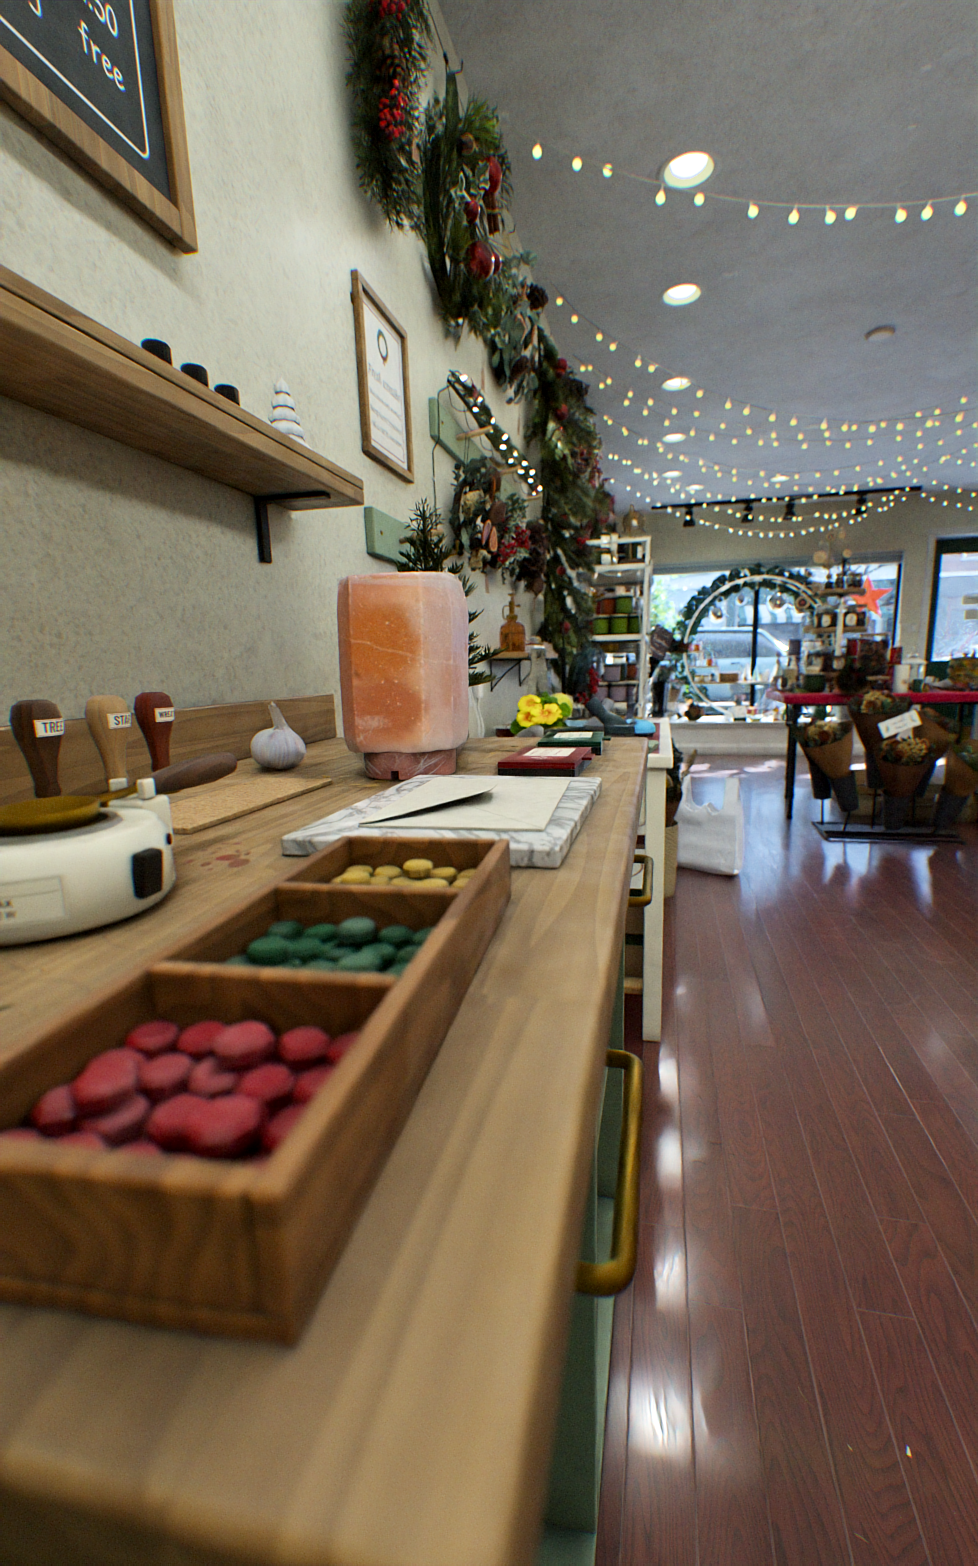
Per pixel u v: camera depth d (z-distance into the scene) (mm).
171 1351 108
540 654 1893
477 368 1849
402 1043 157
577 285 2622
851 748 3315
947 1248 1070
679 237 2339
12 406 537
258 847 410
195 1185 104
